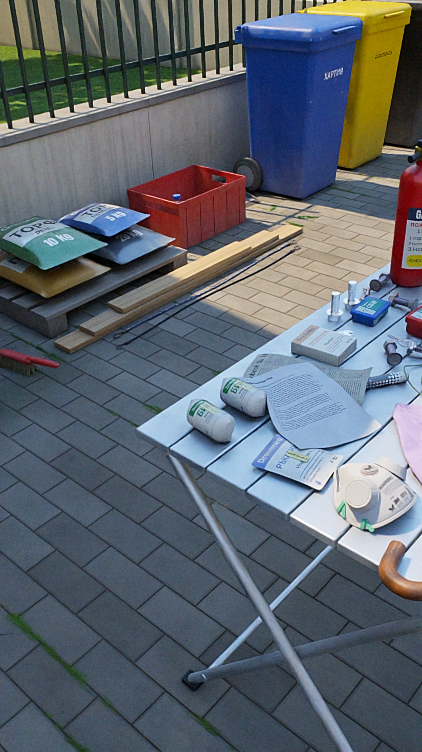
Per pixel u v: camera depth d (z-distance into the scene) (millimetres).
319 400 1147
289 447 1041
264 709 1459
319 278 3134
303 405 1143
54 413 2360
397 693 1476
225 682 1513
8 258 2953
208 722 1440
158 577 1760
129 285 3152
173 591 1721
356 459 1035
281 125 3790
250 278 3162
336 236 3523
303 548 1820
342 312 1378
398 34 4117
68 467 2125
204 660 1560
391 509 905
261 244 3377
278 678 1516
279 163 3919
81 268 2890
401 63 4468
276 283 3110
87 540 1874
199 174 3816
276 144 3870
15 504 2000
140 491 2024
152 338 2751
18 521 1943
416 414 1116
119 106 3507
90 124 3427
